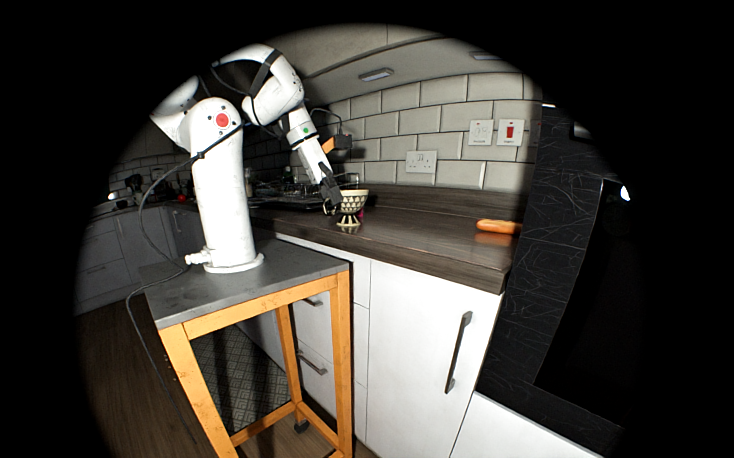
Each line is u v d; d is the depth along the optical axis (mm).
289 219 818
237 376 1450
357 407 883
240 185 450
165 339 334
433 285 499
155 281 431
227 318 395
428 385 601
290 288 462
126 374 1413
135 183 2401
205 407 414
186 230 1943
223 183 423
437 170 983
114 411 1151
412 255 482
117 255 2168
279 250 628
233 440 870
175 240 2506
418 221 798
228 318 396
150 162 2473
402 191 1116
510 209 837
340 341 615
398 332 613
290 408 1020
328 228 672
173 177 2720
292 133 561
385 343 661
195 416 1187
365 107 1095
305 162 606
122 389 1299
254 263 507
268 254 596
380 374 722
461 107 824
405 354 621
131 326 1916
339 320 586
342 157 1302
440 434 628
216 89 1287
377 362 713
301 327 983
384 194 1190
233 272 484
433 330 536
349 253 641
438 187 994
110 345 1669
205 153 388
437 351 547
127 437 1029
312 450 1063
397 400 707
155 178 2312
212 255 471
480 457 557
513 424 469
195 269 504
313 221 778
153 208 2272
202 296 386
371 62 725
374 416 824
